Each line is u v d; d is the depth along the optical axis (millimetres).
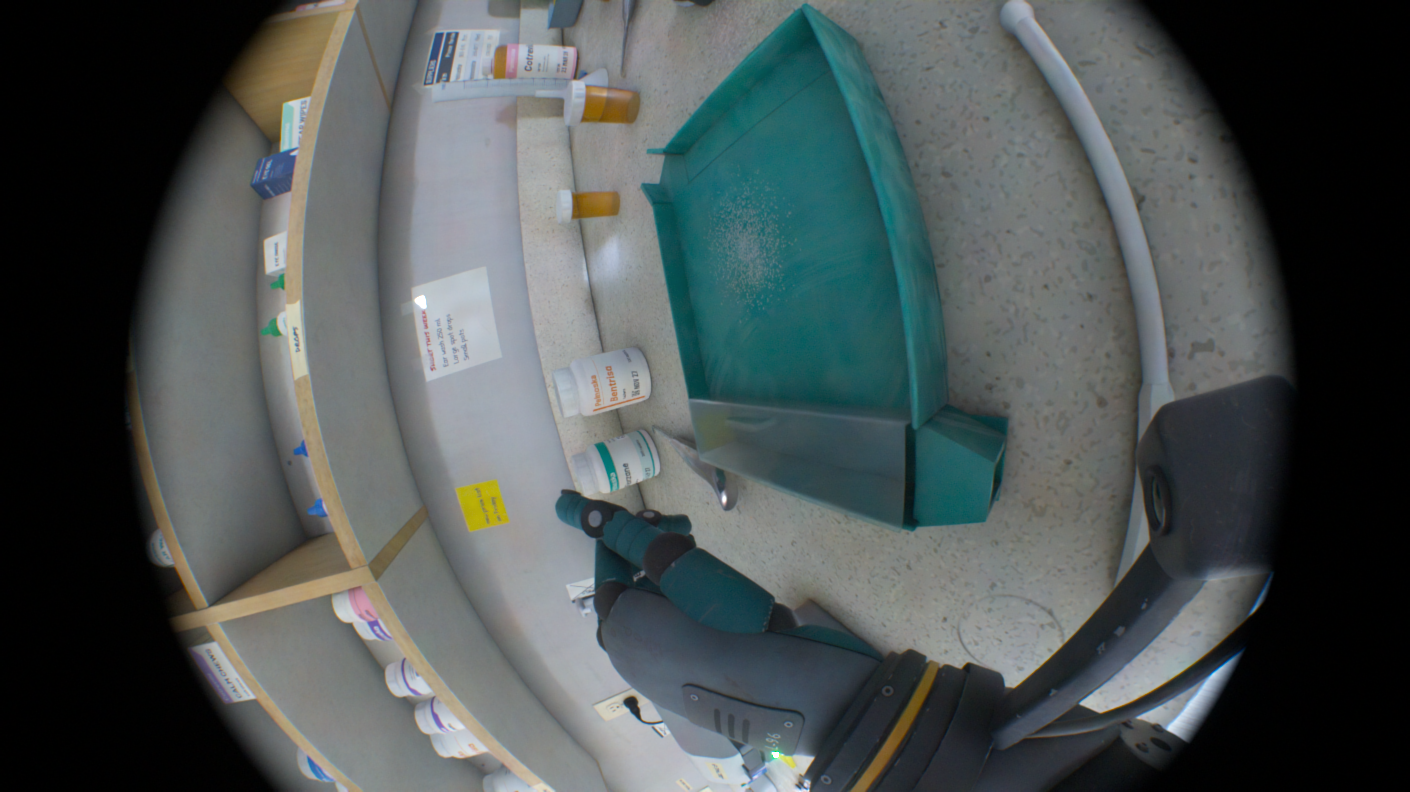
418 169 326
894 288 98
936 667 63
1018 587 85
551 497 470
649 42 186
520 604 427
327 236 173
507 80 277
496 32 339
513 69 298
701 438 208
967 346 96
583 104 202
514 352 444
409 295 348
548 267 446
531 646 426
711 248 176
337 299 202
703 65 151
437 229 362
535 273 436
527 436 454
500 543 421
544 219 437
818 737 62
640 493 526
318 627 184
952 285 94
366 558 175
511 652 405
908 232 85
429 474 368
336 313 201
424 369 367
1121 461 51
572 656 462
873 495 107
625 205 306
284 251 169
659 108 207
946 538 116
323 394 170
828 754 52
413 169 321
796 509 204
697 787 584
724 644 82
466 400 404
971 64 53
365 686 207
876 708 55
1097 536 58
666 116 203
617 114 228
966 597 107
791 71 92
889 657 73
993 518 96
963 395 101
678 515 173
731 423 150
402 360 347
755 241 146
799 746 64
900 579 141
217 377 121
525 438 453
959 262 89
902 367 103
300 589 125
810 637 82
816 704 65
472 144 371
